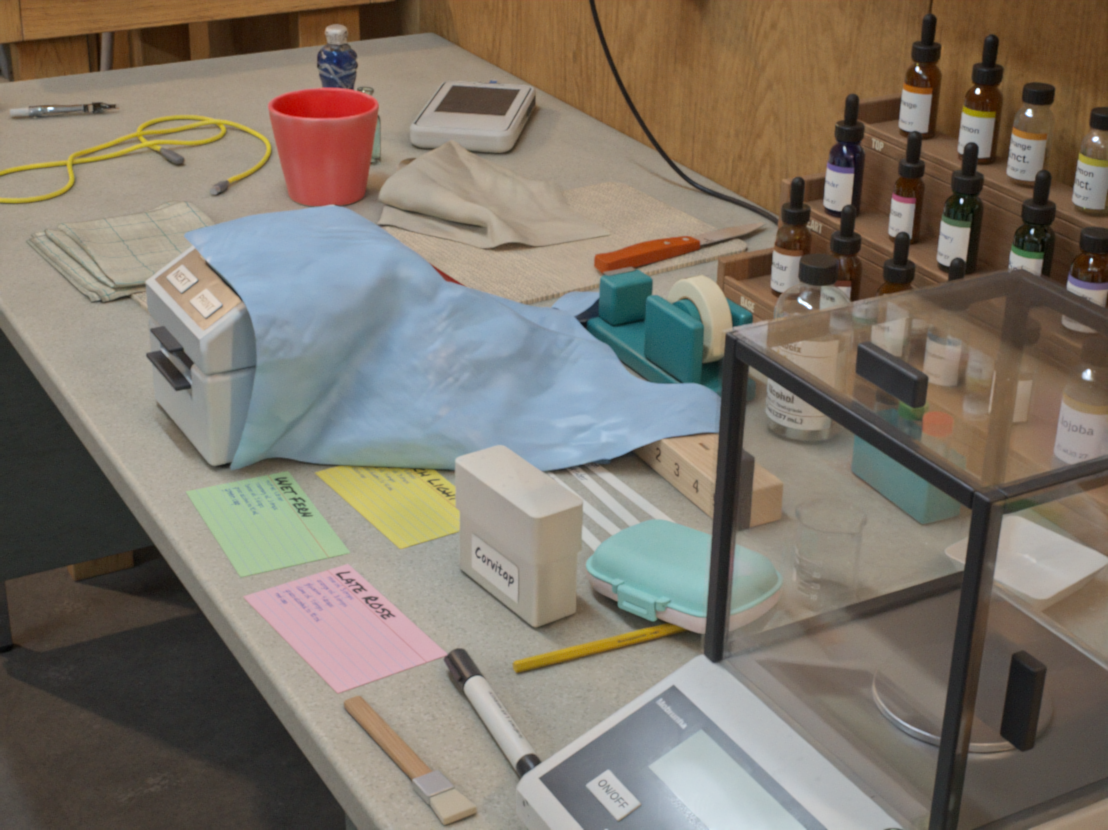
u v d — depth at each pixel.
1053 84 1.482
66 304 1.608
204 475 1.331
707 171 1.952
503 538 1.153
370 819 0.995
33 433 2.363
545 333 1.391
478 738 1.053
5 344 2.297
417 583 1.203
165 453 1.360
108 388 1.458
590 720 1.071
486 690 1.071
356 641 1.139
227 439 1.330
